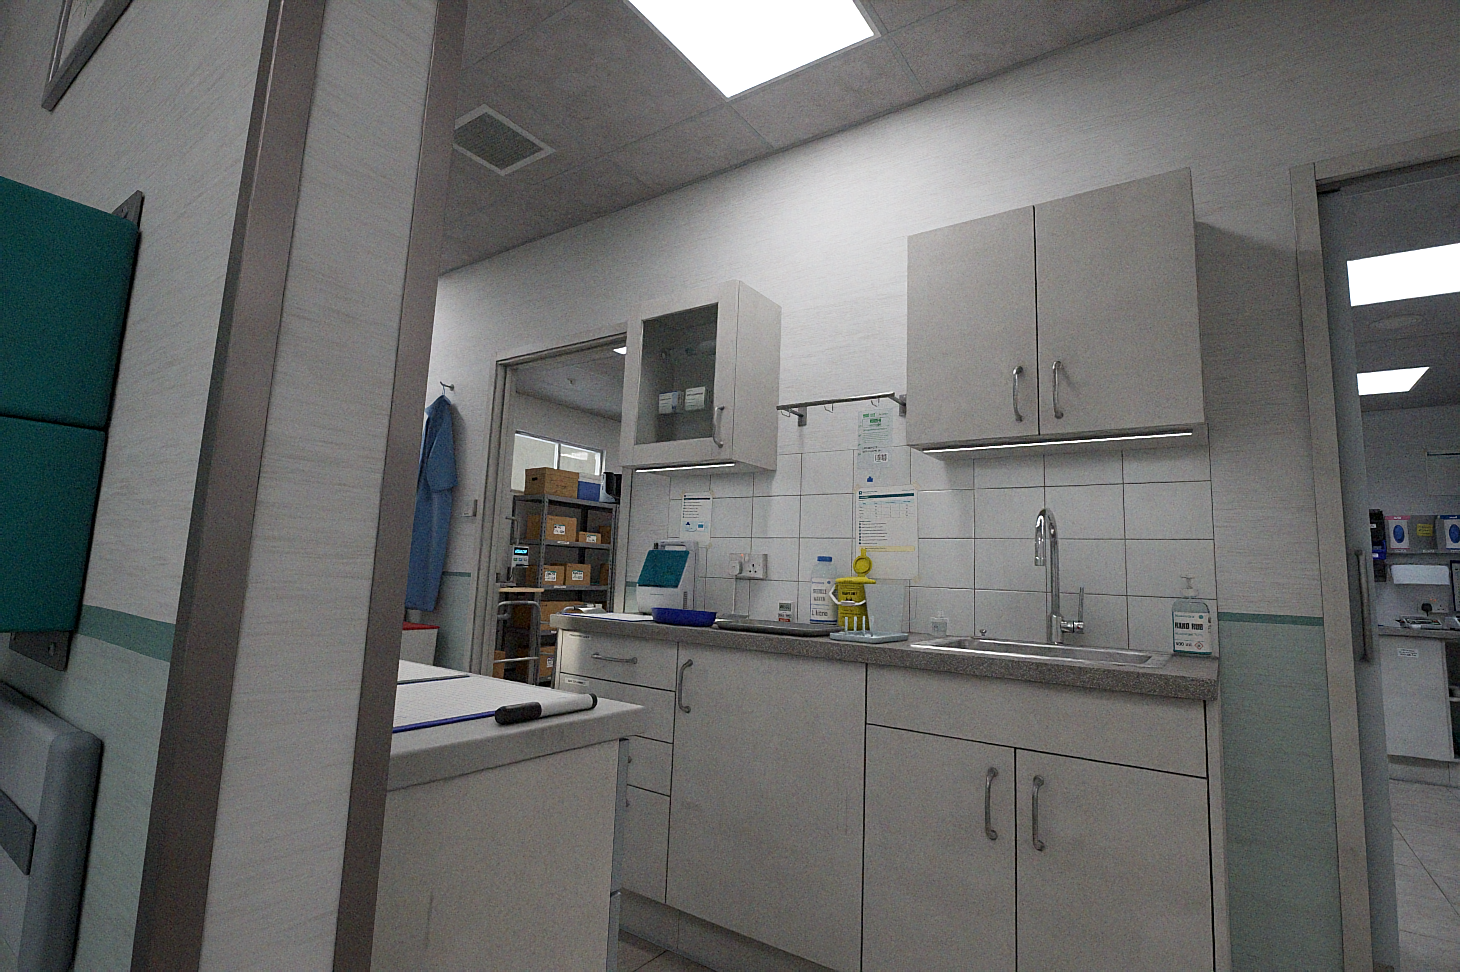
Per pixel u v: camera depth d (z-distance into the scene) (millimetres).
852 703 1707
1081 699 1426
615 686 2151
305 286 444
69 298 515
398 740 638
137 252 558
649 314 2603
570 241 3402
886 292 2392
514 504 6584
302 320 442
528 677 5959
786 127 2584
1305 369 1705
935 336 1952
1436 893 2542
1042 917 1412
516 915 693
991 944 1459
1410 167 1664
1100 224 1742
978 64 2226
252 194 420
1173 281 1633
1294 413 1709
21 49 1146
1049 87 2164
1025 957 1419
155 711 405
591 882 775
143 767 405
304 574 436
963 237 1943
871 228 2458
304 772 431
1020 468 2064
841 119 2526
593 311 3237
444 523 3604
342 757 450
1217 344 1821
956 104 2336
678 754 1982
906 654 1606
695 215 2950
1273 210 1788
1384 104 1684
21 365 492
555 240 3471
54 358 507
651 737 2045
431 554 3591
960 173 2295
